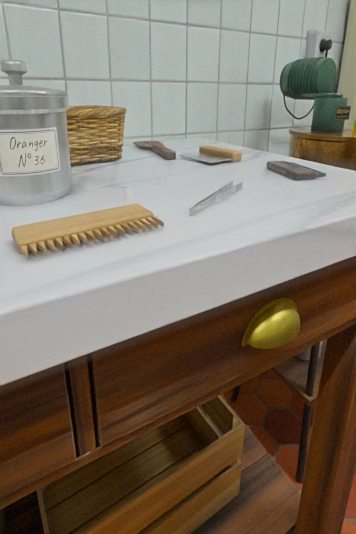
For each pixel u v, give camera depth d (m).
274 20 1.166
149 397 0.363
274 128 1.303
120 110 0.689
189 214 0.415
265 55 1.187
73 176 0.599
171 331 0.353
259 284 0.361
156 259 0.303
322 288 0.477
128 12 0.918
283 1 1.164
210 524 0.834
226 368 0.416
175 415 0.398
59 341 0.259
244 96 1.189
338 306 0.514
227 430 0.881
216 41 1.075
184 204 0.451
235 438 0.814
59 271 0.282
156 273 0.288
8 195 0.433
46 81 0.863
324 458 0.712
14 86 0.420
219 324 0.388
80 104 0.919
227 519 0.844
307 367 1.219
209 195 0.458
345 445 0.667
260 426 1.348
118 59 0.938
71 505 0.862
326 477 0.715
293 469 1.193
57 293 0.251
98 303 0.267
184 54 1.033
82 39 0.878
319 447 0.720
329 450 0.696
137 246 0.328
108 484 0.909
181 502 0.870
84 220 0.352
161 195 0.490
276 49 1.205
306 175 0.577
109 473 0.936
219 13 1.054
